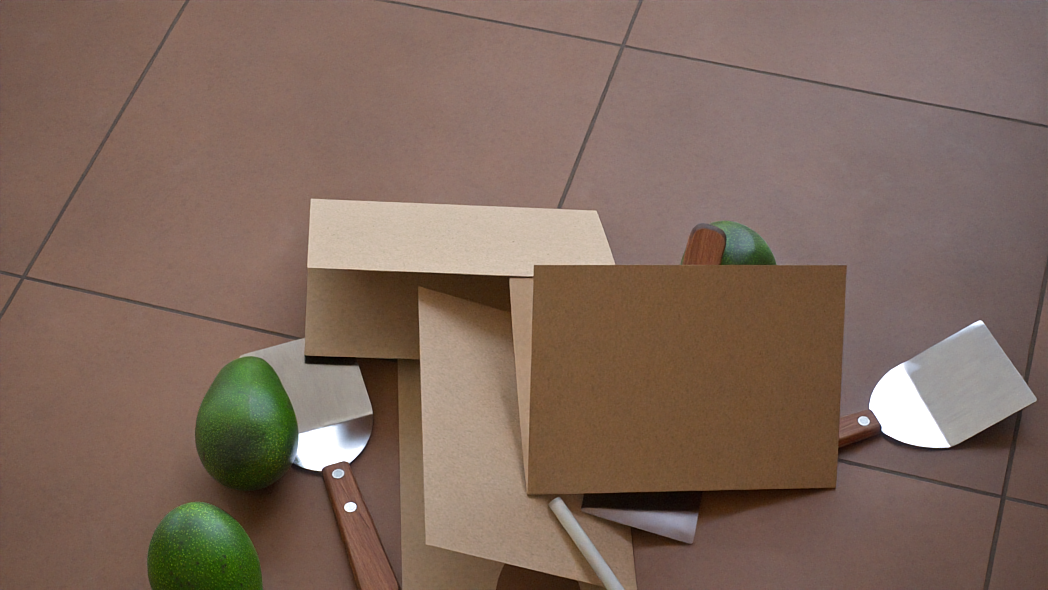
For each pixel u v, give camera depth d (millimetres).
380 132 1398
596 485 1179
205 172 1378
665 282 1171
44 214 1357
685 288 1174
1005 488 1209
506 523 1152
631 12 1469
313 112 1411
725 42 1448
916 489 1209
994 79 1420
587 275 1161
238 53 1449
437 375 1195
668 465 1186
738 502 1206
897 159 1375
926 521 1195
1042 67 1427
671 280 1172
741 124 1397
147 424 1248
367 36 1458
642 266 1167
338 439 1236
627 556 1179
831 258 1322
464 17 1468
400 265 1227
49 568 1185
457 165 1378
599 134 1394
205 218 1352
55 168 1382
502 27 1461
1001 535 1188
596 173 1371
